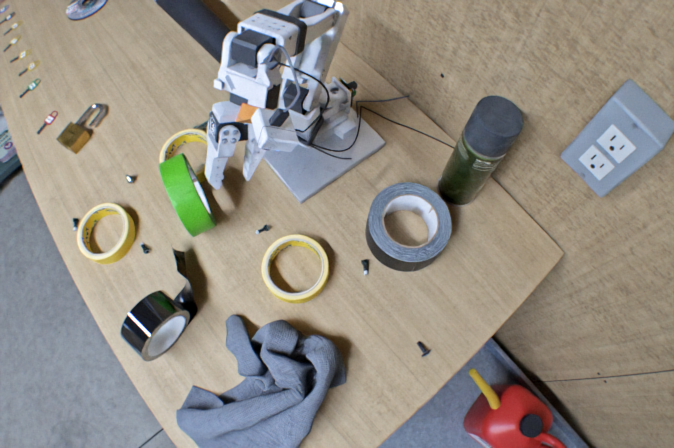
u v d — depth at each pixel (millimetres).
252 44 344
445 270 592
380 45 662
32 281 1439
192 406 509
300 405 465
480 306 575
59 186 615
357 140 649
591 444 958
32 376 1308
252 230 601
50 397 1288
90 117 665
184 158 532
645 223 443
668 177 377
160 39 735
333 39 468
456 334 560
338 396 526
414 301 574
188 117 668
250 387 521
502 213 628
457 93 593
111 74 702
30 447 1211
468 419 937
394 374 538
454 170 556
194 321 551
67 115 667
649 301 509
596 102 404
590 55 372
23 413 1254
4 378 1293
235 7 770
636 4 292
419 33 567
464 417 976
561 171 519
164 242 589
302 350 519
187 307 556
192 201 505
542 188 573
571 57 393
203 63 712
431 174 646
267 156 632
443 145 666
